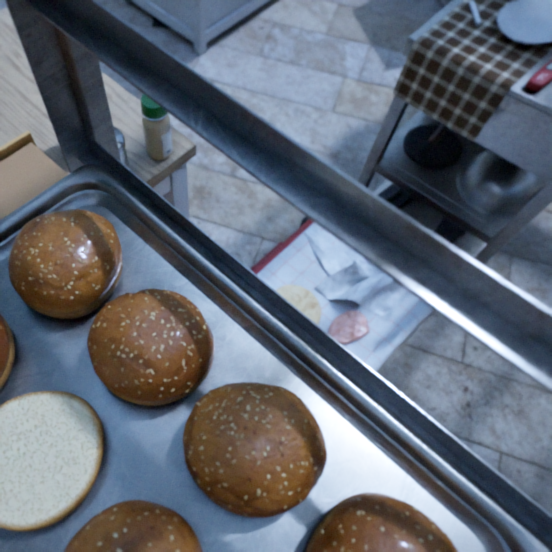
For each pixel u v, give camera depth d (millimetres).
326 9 2558
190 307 383
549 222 1938
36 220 415
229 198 1991
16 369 411
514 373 1651
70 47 394
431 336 1710
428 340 1703
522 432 1561
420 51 1115
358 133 2158
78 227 406
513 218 1239
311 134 2156
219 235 1905
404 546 296
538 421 1578
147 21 2507
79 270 393
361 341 1224
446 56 1086
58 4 353
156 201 463
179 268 456
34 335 425
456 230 1750
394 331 1238
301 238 1369
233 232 1912
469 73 1071
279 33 2470
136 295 381
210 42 2436
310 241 1362
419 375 1644
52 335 425
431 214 1806
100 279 405
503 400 1608
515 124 1124
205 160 2084
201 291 446
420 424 371
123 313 368
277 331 410
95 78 433
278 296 403
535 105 1026
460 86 1099
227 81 2309
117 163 473
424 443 366
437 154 1452
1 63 1009
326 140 2139
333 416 394
